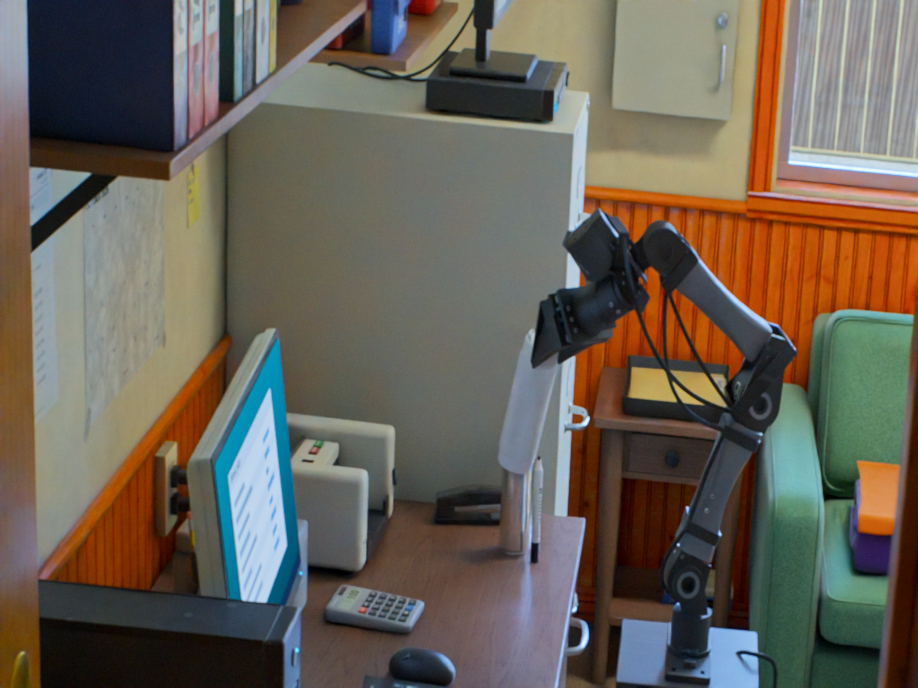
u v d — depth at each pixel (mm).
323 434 3602
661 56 4953
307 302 3728
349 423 3614
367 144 3647
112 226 2969
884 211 5102
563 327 3123
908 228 5117
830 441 4971
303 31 3100
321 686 3060
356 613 3259
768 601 4513
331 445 3587
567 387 3918
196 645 2389
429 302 3720
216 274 3652
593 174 5119
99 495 2984
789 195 5104
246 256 3709
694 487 5328
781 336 3195
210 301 3620
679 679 3187
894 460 4952
